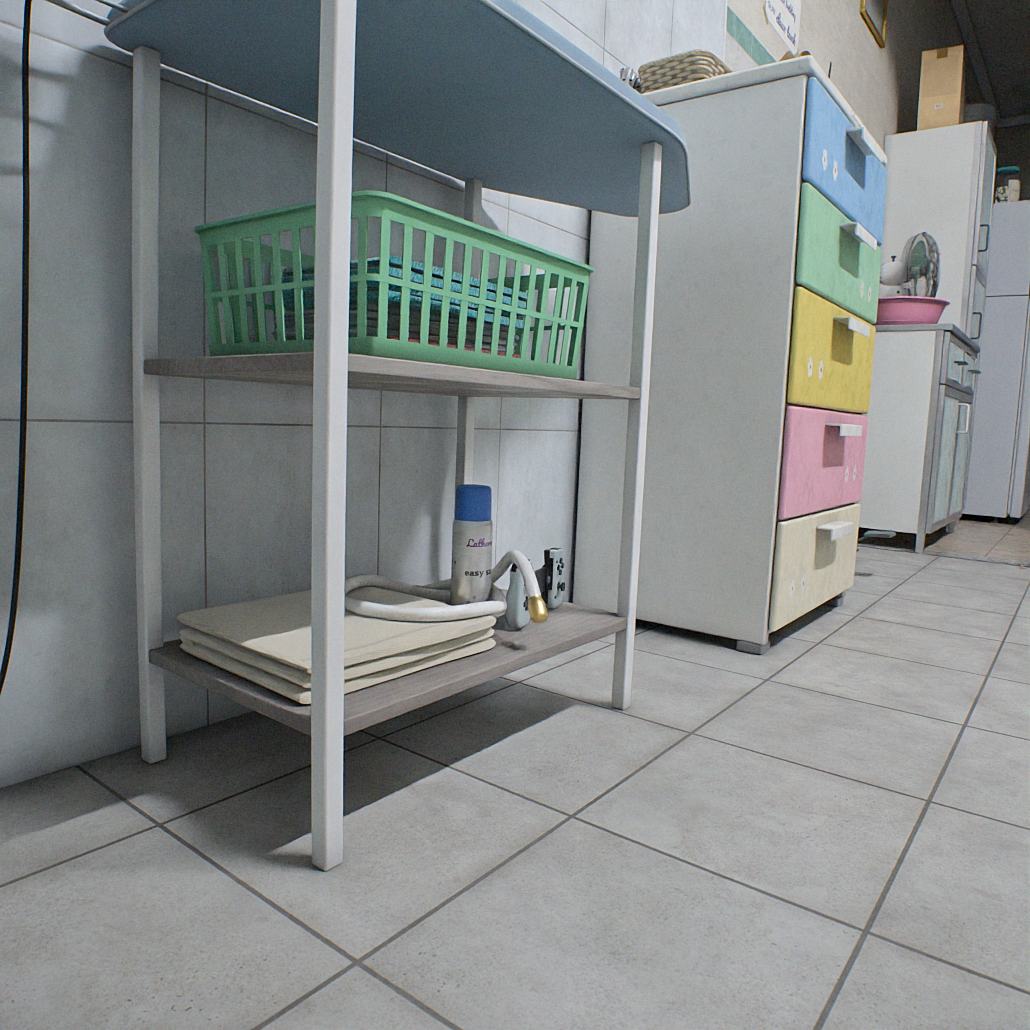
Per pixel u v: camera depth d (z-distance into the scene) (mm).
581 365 1633
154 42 792
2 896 633
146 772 872
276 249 777
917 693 1245
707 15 1934
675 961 596
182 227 914
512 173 1201
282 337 791
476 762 940
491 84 878
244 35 775
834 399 1566
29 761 836
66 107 795
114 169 843
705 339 1451
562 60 823
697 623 1502
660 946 613
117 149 843
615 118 964
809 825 813
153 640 880
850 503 1826
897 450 2781
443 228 766
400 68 844
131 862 695
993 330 3777
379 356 730
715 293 1432
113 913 622
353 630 842
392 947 600
